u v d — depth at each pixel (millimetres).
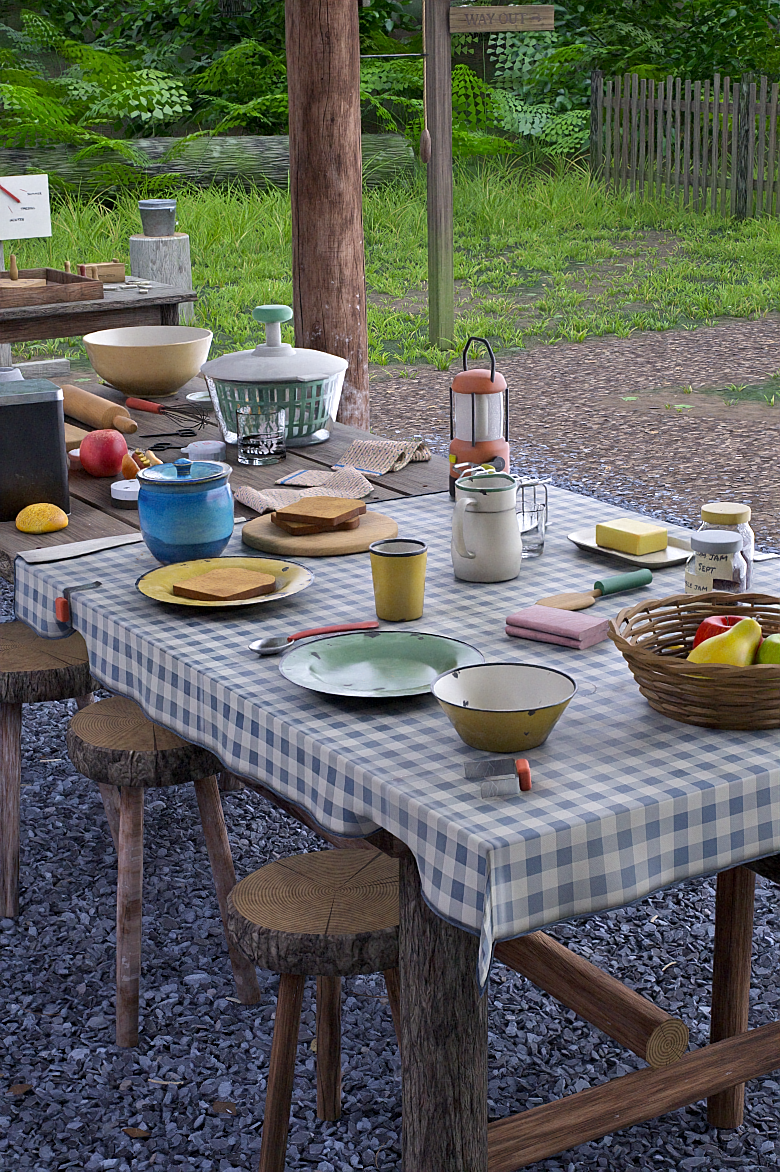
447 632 2320
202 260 12183
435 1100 2065
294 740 2013
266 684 2151
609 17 22444
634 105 14598
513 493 2507
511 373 8271
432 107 8560
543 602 2401
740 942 2584
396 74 17553
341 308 5744
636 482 6279
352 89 5596
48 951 3180
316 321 5761
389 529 2726
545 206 14193
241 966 2972
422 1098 2071
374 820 1889
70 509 2961
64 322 5448
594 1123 2202
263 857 3518
